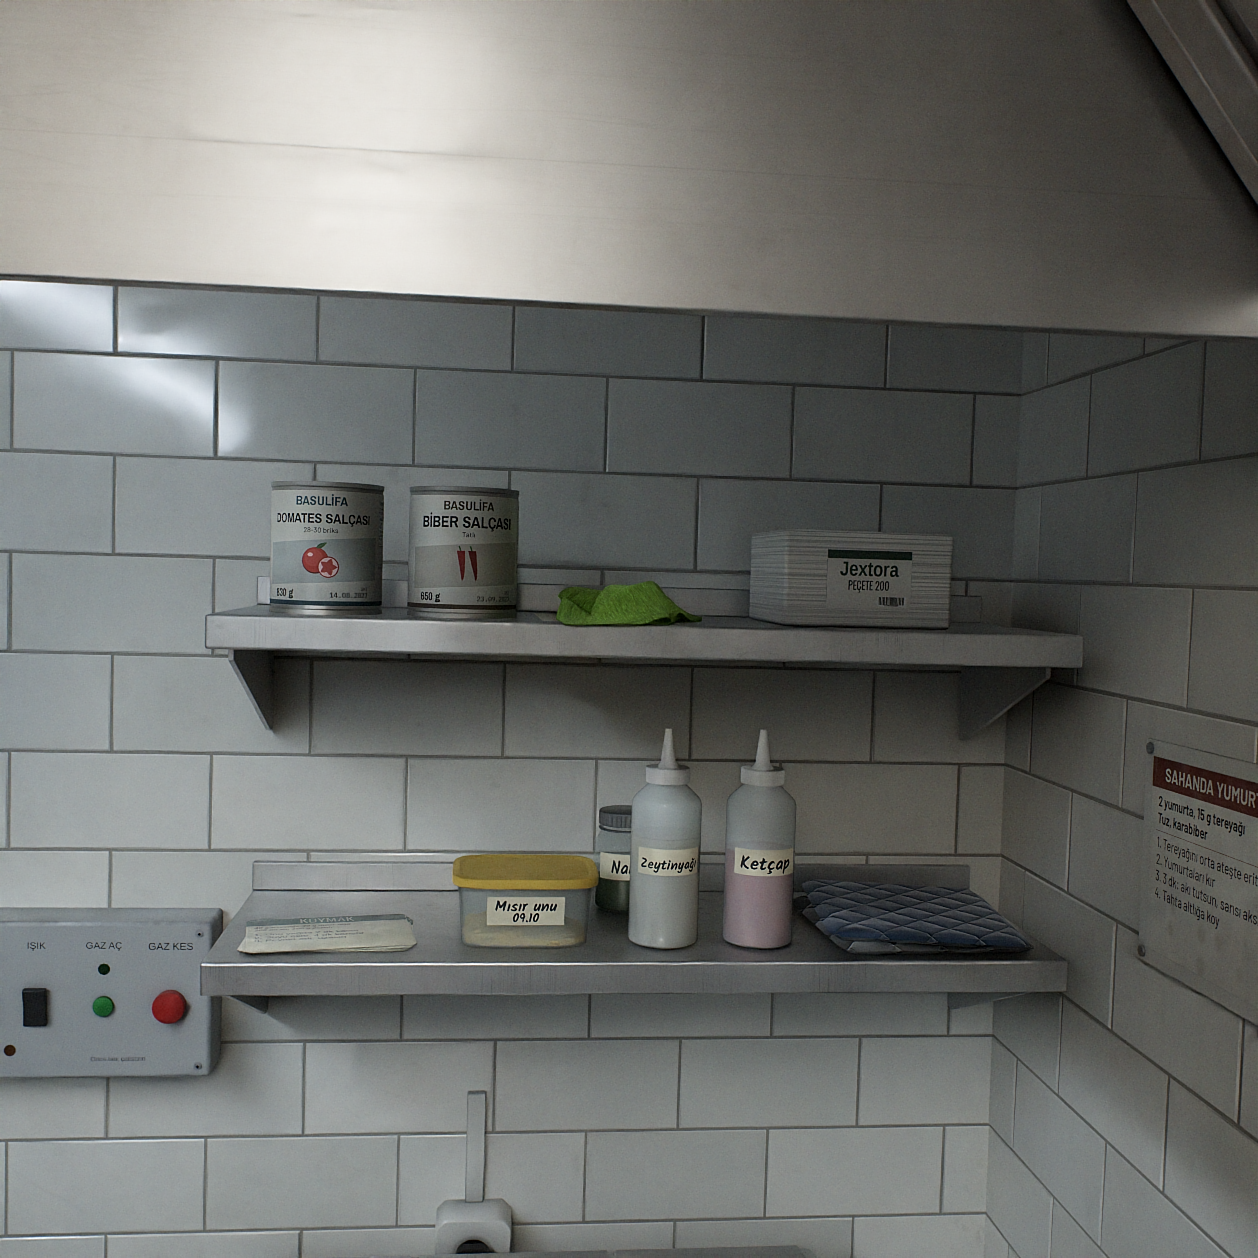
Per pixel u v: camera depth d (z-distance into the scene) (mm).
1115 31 772
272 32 723
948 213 767
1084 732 1256
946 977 1184
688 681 1405
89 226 718
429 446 1364
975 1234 1472
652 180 748
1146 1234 1118
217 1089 1374
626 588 1191
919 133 763
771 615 1245
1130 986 1157
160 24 716
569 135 742
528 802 1394
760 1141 1440
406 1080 1395
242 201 725
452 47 733
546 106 740
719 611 1397
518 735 1389
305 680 1364
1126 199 778
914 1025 1451
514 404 1372
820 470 1409
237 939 1185
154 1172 1373
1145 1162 1122
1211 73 736
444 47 733
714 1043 1429
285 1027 1379
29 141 712
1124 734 1180
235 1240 1384
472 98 736
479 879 1169
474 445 1369
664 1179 1430
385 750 1375
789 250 759
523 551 1380
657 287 752
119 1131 1366
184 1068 1314
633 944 1206
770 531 1268
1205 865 1032
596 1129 1421
